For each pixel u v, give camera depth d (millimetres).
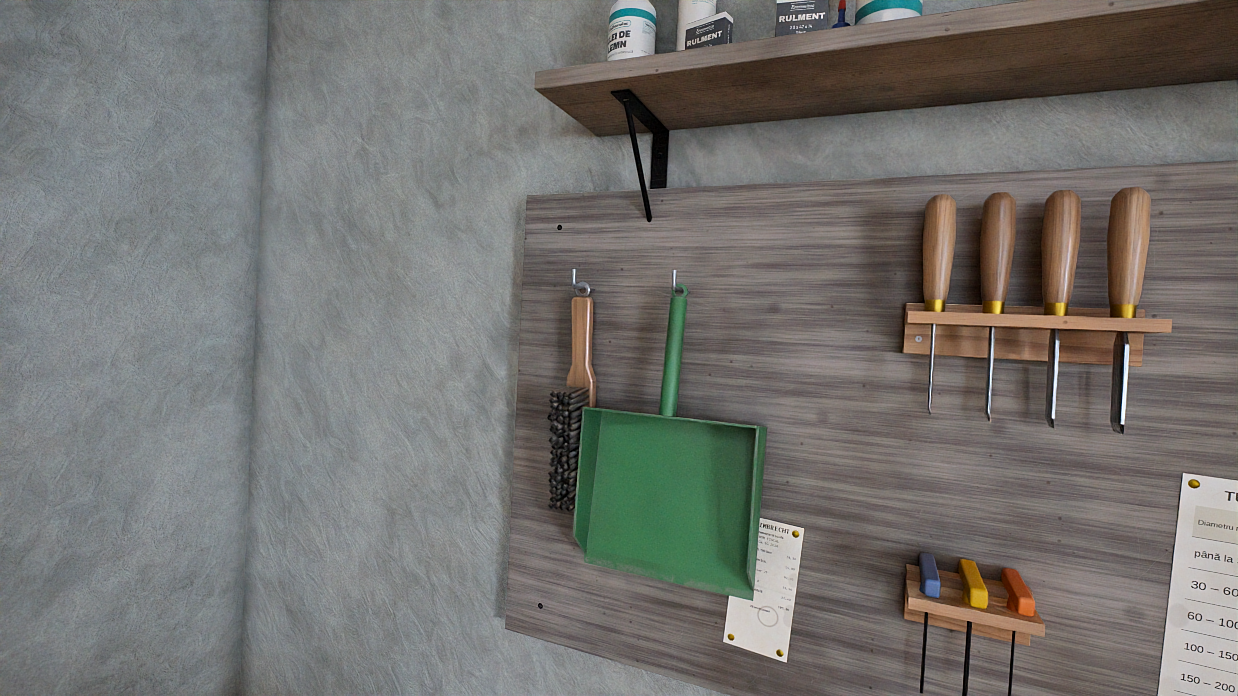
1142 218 551
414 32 1014
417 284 1008
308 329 1111
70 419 945
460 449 970
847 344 709
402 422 1019
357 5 1066
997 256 596
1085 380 617
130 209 995
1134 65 575
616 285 828
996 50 560
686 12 736
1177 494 587
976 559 654
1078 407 619
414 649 1006
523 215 925
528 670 916
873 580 696
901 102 691
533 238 882
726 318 767
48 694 941
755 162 783
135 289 1007
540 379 876
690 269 786
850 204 708
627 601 819
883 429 692
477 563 955
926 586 598
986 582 639
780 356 739
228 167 1115
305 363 1113
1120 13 489
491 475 946
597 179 874
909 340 666
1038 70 595
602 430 822
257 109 1152
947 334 651
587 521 802
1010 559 642
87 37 938
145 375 1025
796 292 732
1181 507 585
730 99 709
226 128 1109
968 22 530
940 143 697
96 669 990
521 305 890
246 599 1174
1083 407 617
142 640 1041
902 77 626
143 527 1034
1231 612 570
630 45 753
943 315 602
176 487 1072
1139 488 599
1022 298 639
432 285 995
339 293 1080
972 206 658
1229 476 572
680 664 788
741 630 756
